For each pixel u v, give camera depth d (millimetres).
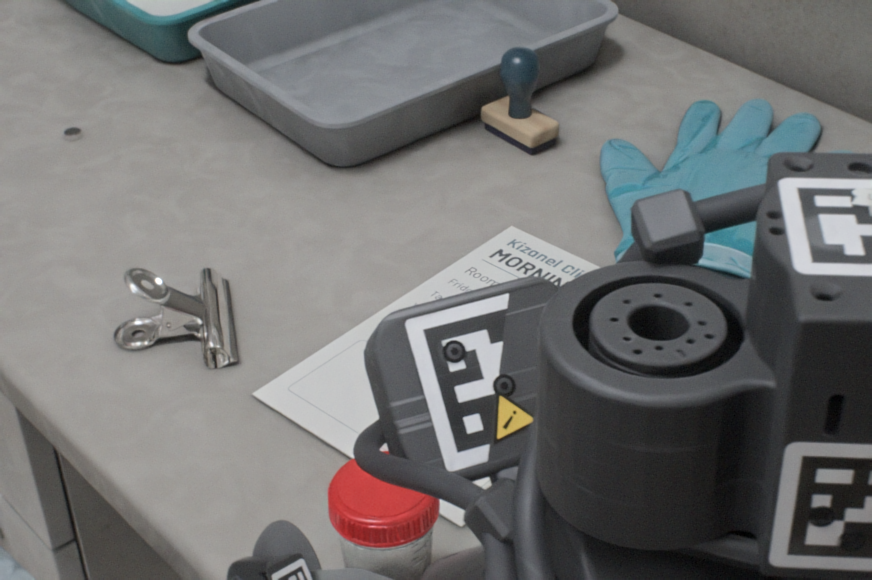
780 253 249
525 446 304
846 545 262
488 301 381
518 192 935
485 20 1133
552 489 282
